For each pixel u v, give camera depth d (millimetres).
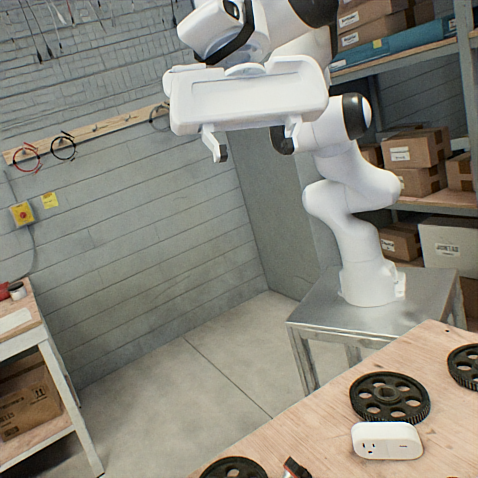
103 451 1953
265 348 2305
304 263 2433
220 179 2680
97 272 2438
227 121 514
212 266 2740
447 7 3257
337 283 1407
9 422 1882
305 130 927
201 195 2642
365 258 1194
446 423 625
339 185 1166
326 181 1201
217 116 508
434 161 1749
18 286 1922
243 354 2314
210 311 2778
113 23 2248
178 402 2107
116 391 2360
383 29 1724
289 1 570
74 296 2403
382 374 734
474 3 3175
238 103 513
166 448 1848
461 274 1864
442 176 1810
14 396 1868
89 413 2251
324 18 579
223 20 488
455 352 730
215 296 2778
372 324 1145
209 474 654
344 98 893
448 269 1288
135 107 2403
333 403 724
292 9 575
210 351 2440
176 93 513
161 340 2661
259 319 2604
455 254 1850
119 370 2554
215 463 663
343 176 1089
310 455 643
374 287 1212
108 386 2431
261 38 527
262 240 2758
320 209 1201
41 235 2288
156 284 2597
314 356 2119
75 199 2335
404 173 1831
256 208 2670
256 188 2580
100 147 2353
